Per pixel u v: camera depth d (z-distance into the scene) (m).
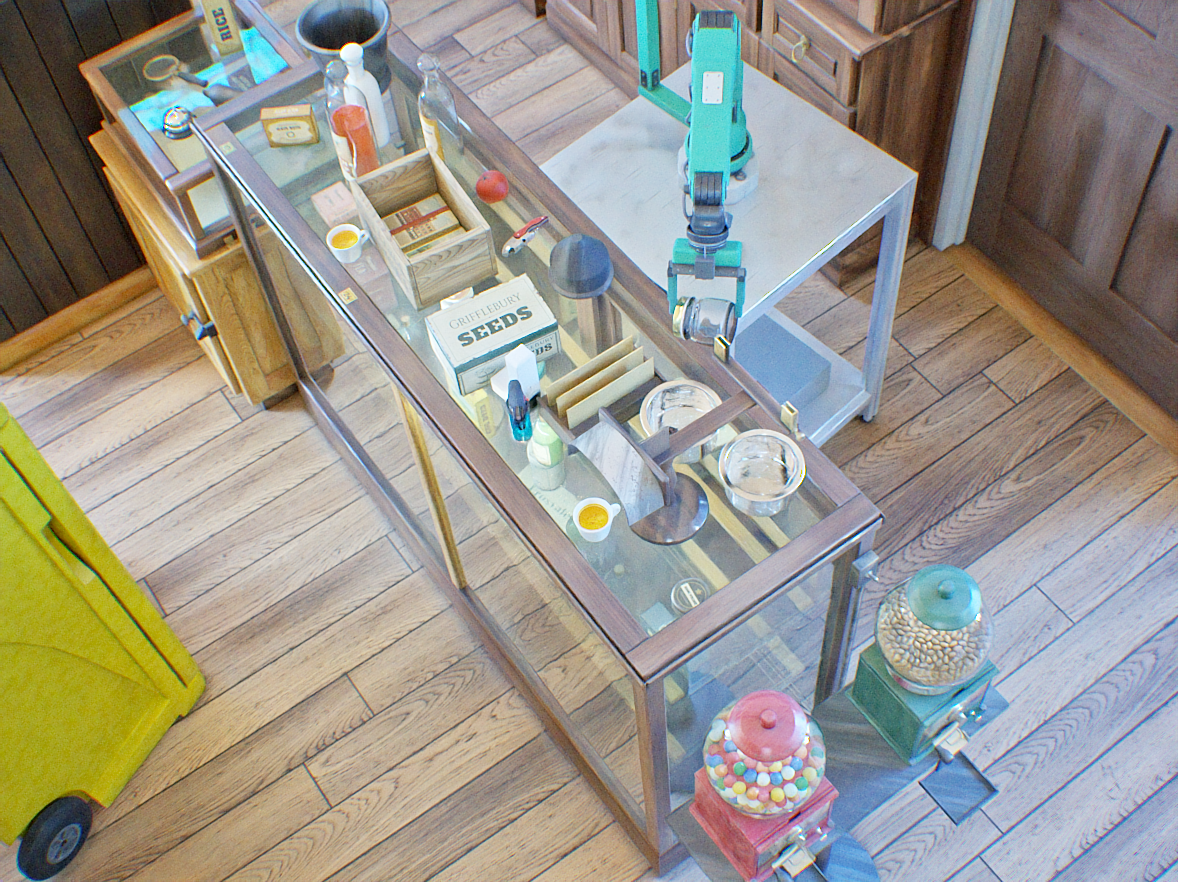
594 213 2.992
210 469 3.797
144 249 3.827
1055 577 3.465
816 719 2.485
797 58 3.525
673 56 4.058
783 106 3.131
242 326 3.580
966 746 3.246
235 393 3.815
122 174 3.526
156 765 3.344
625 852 3.164
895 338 3.890
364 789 3.282
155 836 3.248
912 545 3.539
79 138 3.647
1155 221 3.373
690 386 2.456
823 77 3.473
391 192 2.740
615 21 4.243
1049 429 3.699
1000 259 3.965
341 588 3.575
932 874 3.091
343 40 2.995
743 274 2.411
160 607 3.577
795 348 3.579
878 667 2.343
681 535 2.356
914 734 2.343
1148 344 3.616
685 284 2.872
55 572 2.769
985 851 3.111
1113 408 3.721
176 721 3.403
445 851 3.190
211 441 3.846
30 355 4.043
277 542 3.660
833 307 3.961
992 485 3.618
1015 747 3.236
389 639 3.489
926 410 3.755
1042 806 3.157
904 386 3.801
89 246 3.906
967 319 3.910
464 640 3.475
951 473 3.645
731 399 2.298
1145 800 3.147
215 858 3.212
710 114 2.384
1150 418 3.693
